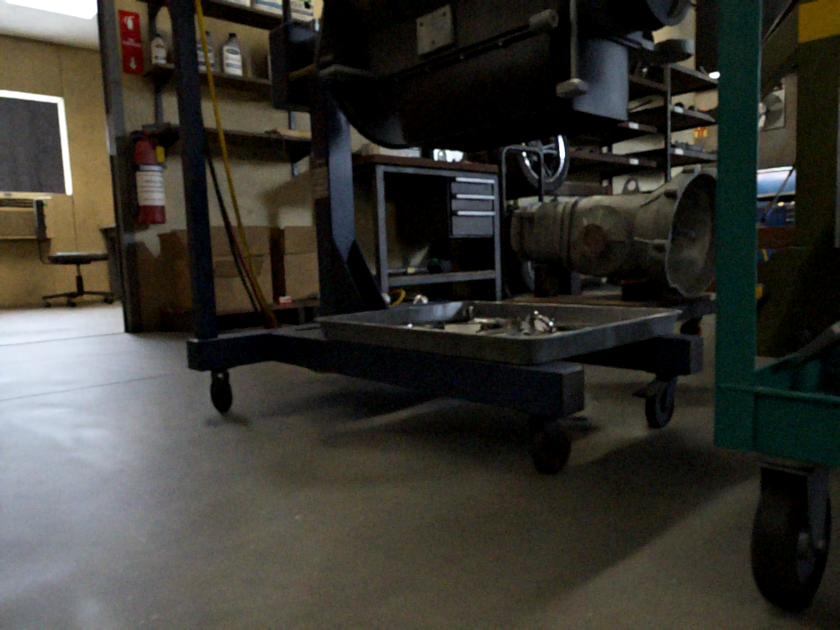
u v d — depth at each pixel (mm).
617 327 1072
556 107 1006
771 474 615
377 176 3526
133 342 2860
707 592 634
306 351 1396
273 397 1608
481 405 1441
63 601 664
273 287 3498
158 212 3157
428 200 4055
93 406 1583
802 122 1361
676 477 950
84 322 3951
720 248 573
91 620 626
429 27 1143
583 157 4945
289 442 1208
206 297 1418
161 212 3171
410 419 1343
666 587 646
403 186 4221
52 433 1340
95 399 1666
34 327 3743
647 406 1190
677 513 823
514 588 656
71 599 667
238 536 804
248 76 3601
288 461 1095
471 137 1202
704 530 771
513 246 2494
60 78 6038
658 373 1212
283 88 1639
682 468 987
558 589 650
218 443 1219
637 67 5420
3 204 5627
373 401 1522
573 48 955
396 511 864
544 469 966
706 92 10670
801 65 1351
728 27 550
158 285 3327
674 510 833
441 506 875
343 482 983
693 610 604
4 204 5631
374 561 725
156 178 3140
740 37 543
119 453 1179
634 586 651
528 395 942
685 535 760
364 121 1392
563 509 849
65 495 972
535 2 983
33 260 5967
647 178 6603
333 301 1631
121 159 3162
